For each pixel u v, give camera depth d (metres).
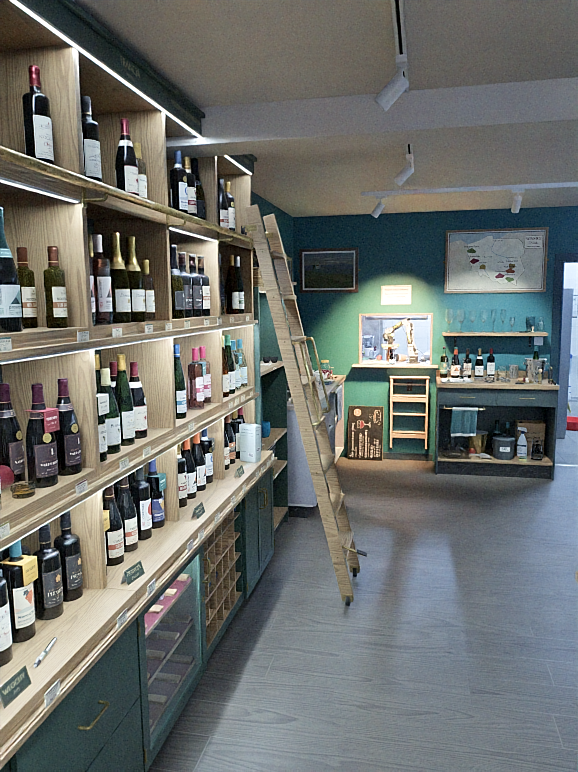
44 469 1.749
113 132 2.447
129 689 1.970
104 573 2.022
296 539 4.390
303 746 2.352
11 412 1.775
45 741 1.525
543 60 2.259
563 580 3.709
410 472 6.057
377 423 6.508
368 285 6.363
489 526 4.600
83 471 1.926
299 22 1.928
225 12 1.856
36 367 1.952
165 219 2.445
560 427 7.398
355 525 4.650
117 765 1.900
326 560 4.031
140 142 2.430
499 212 6.001
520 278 6.036
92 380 1.924
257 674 2.809
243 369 3.698
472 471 5.931
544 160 3.904
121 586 2.037
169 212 2.270
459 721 2.482
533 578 3.740
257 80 2.432
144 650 2.074
